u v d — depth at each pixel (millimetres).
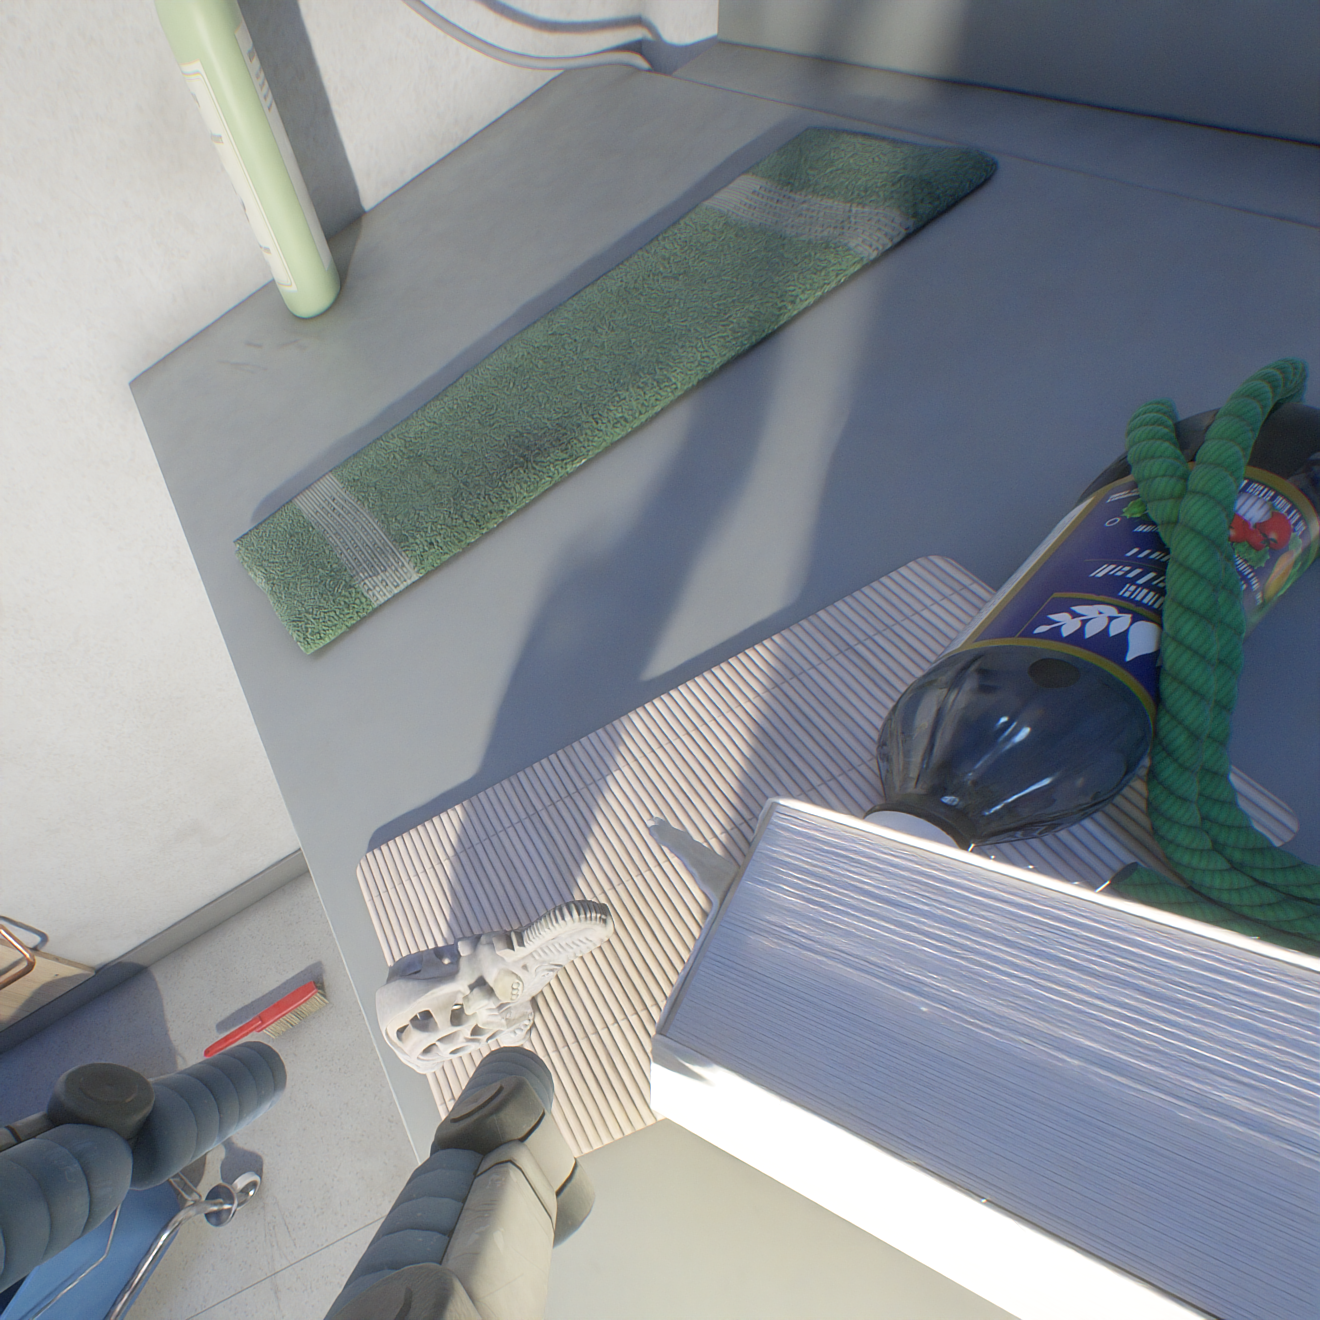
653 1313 205
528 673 327
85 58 494
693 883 252
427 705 341
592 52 604
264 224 514
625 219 466
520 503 373
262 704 387
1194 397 266
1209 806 177
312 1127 1222
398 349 500
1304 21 281
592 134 534
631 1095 229
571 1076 238
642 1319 205
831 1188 83
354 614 382
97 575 794
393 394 477
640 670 305
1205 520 160
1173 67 320
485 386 424
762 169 415
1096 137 343
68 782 1022
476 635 350
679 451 354
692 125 487
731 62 505
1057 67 356
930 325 330
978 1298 181
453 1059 256
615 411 371
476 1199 62
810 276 362
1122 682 171
